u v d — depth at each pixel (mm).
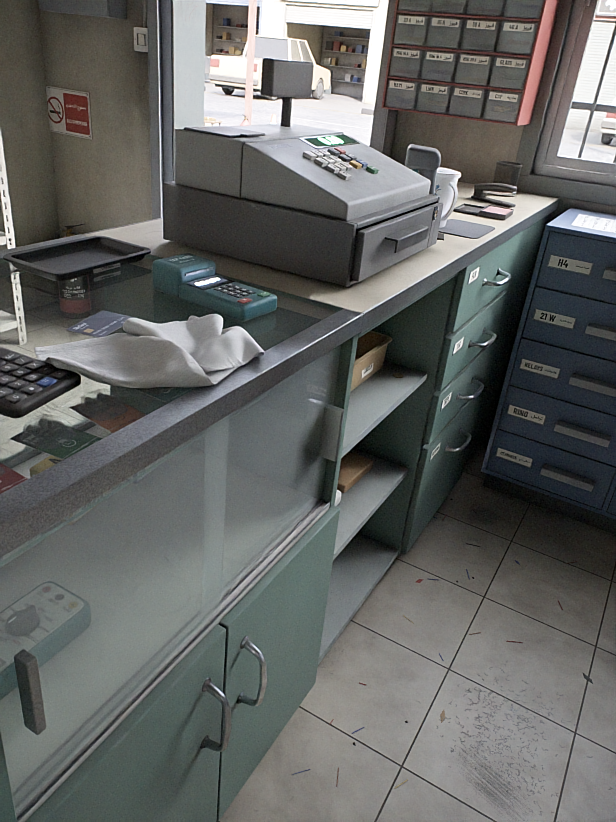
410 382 1550
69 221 3399
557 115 2141
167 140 2893
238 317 934
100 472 595
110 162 3114
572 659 1685
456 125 2271
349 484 1617
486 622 1770
